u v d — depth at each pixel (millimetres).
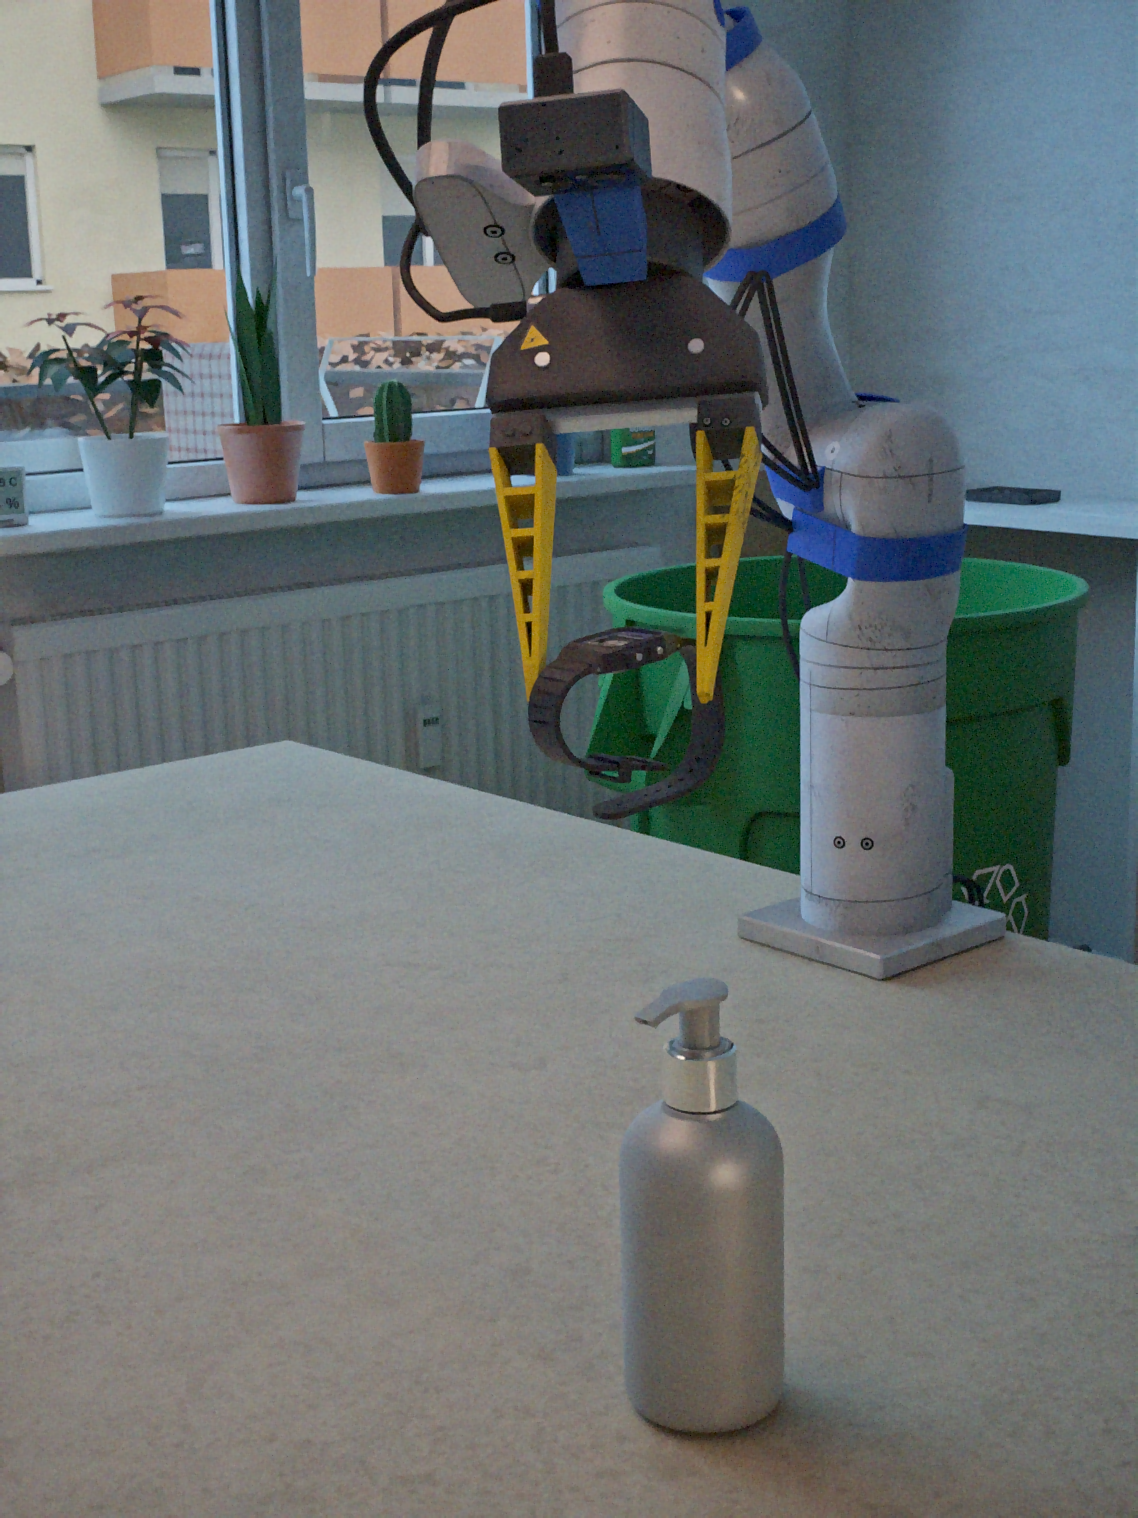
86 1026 1184
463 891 1438
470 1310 835
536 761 3156
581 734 3209
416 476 2934
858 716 1232
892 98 3425
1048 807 2518
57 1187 964
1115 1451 718
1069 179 3170
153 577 2800
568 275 715
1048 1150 975
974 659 2333
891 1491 699
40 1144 1015
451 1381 780
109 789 1780
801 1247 883
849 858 1254
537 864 1502
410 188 739
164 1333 822
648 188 759
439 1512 694
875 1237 890
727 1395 729
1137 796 2883
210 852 1561
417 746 2993
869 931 1260
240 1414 760
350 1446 736
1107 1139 985
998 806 2420
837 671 1232
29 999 1234
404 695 2980
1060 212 3194
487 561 3096
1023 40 3195
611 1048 1126
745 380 693
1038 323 3263
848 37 3478
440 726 3004
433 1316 831
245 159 2920
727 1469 715
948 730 2360
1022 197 3247
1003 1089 1052
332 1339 814
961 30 3288
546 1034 1151
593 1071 1093
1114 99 3082
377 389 2928
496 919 1370
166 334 2755
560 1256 881
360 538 3006
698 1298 720
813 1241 888
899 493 1194
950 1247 878
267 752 1912
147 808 1707
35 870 1524
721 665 2368
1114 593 3189
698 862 1495
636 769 679
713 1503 695
